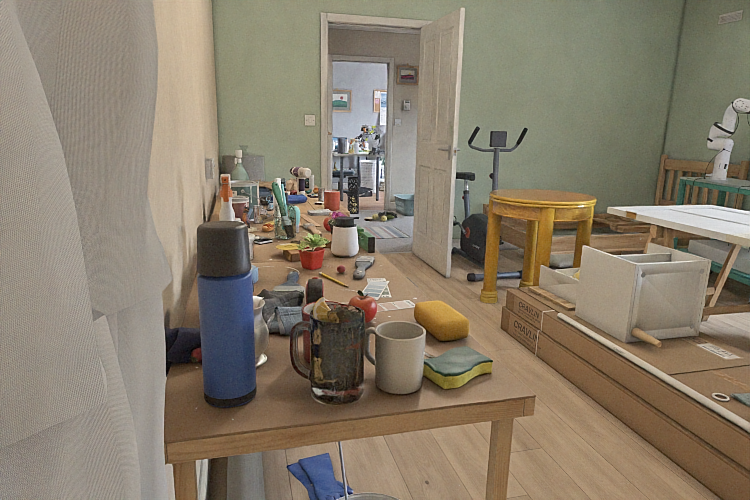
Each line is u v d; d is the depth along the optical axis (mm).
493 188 4048
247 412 741
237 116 4234
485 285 3543
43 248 155
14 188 144
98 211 250
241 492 1510
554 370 2574
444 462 1849
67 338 169
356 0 4262
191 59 1886
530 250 3711
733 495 1645
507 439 839
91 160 240
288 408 754
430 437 1996
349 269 1489
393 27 4423
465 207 4560
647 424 1988
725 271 3115
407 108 7081
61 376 168
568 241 4120
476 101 4721
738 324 3247
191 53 1897
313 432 723
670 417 1898
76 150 233
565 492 1709
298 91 4310
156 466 383
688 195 5024
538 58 4777
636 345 2260
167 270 323
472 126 4766
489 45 4632
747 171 4443
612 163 5232
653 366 2061
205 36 2907
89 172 241
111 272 263
